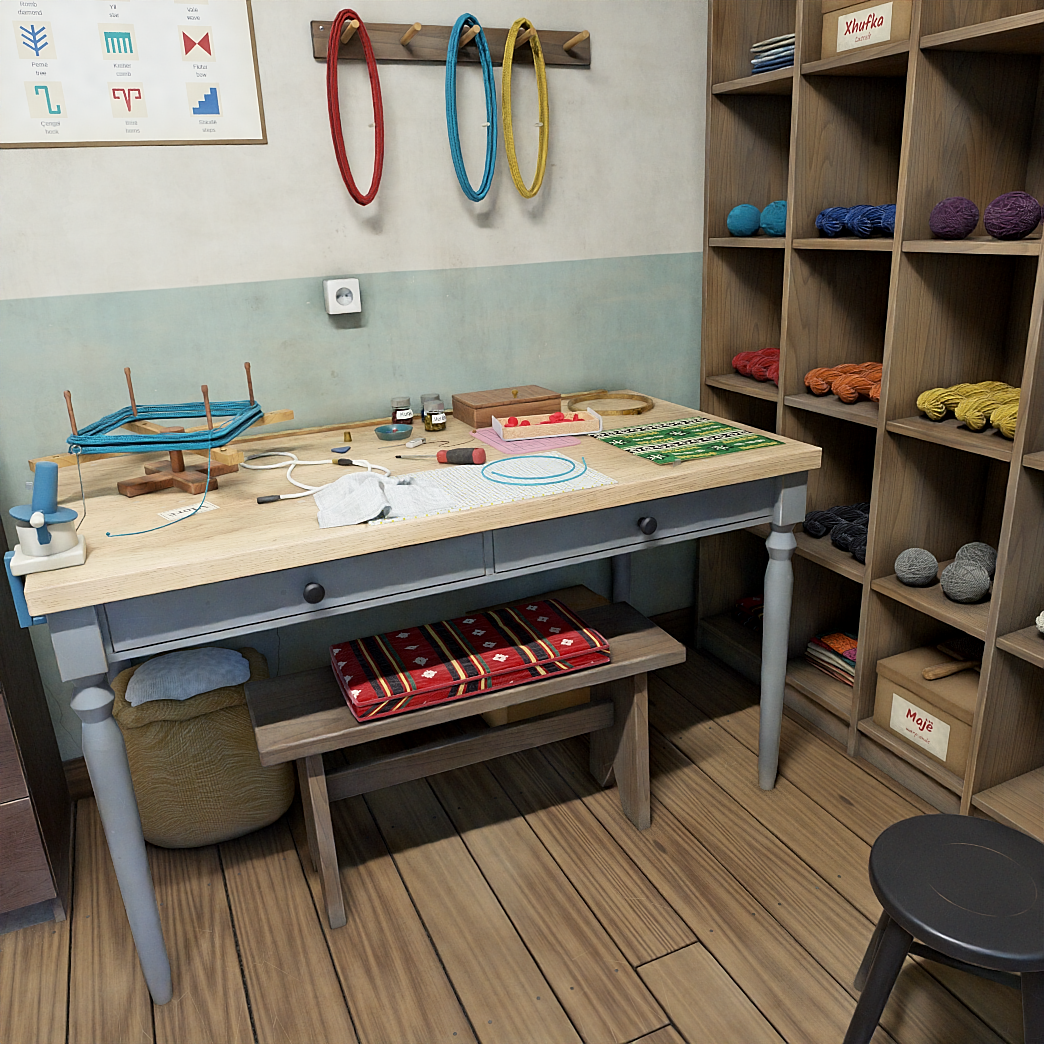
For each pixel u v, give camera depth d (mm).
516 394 2046
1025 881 1165
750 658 2457
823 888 1711
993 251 1551
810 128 1941
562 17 2031
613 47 2101
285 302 1957
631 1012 1464
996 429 1742
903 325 1789
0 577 1707
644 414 2082
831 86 1933
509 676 1644
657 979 1525
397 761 1738
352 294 1973
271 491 1607
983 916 1111
